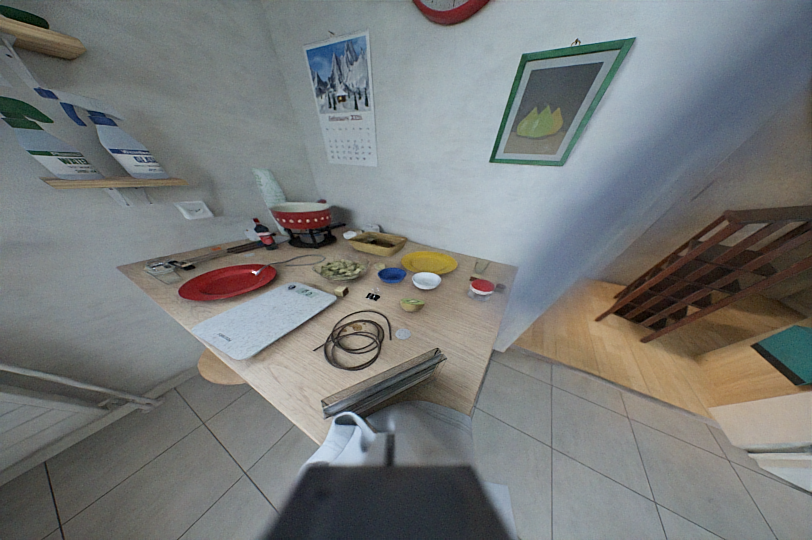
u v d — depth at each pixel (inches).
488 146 21.37
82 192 19.08
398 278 22.89
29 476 23.42
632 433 30.85
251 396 32.52
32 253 18.40
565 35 14.81
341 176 33.76
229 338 13.80
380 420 8.52
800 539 22.45
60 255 19.60
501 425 30.82
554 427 30.98
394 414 8.46
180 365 32.81
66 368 23.07
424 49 18.92
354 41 20.91
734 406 32.05
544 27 15.02
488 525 2.19
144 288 19.08
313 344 14.43
